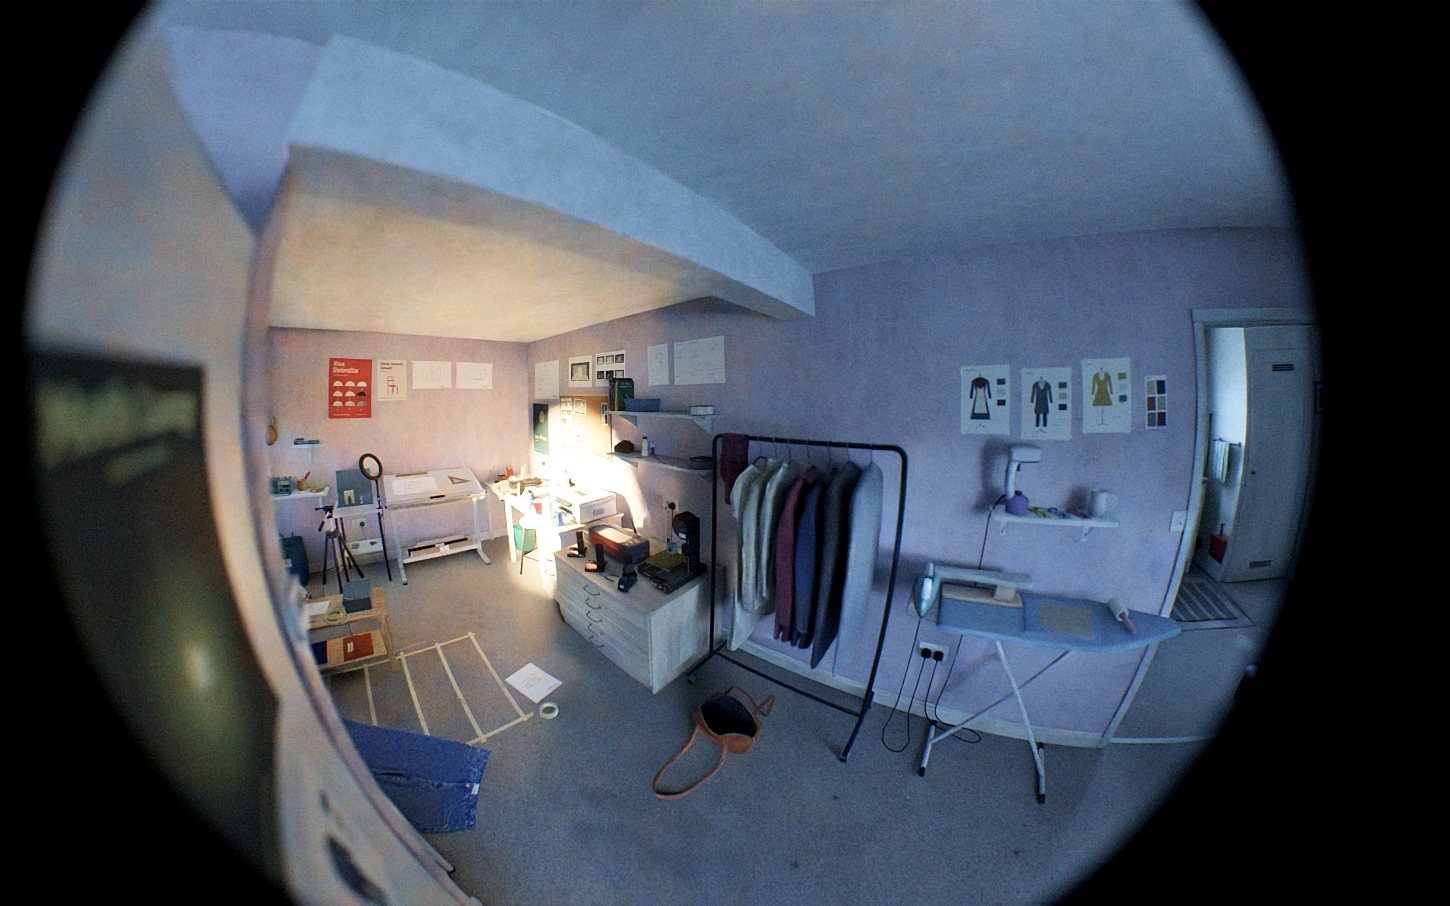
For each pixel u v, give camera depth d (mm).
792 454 1788
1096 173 512
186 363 154
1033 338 1014
